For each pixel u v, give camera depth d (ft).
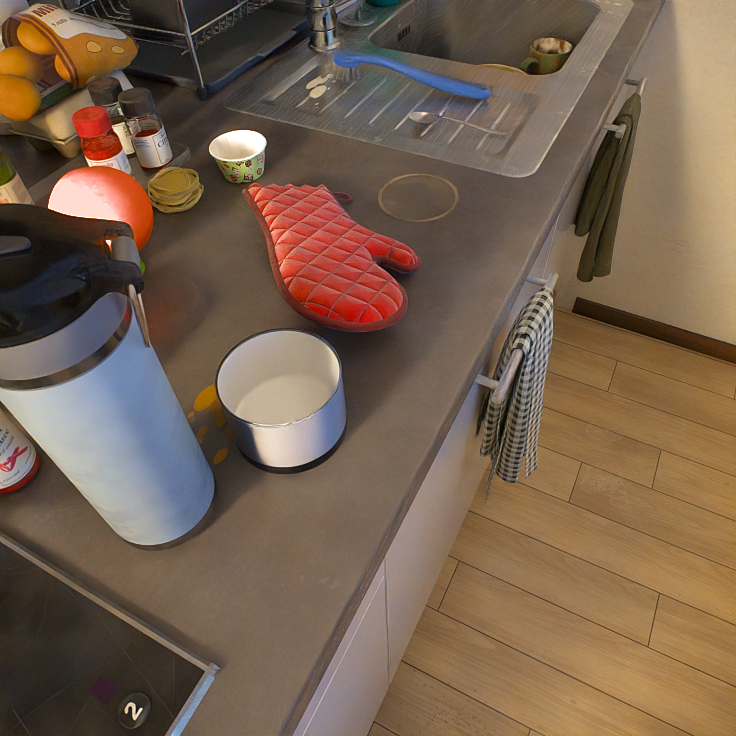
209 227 2.201
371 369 1.741
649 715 3.683
